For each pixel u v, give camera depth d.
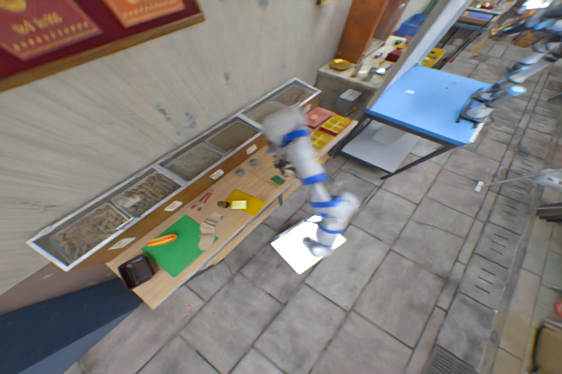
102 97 0.499
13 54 0.340
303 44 0.965
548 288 1.331
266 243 1.501
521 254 1.449
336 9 0.956
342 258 1.439
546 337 1.140
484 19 1.809
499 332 1.205
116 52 0.454
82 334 0.884
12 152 0.447
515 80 0.864
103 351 1.163
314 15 0.868
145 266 0.723
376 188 1.756
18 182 0.499
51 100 0.431
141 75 0.528
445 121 1.057
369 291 1.326
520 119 2.240
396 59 1.280
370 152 1.693
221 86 0.769
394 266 1.408
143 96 0.573
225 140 0.886
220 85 0.761
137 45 0.473
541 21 0.663
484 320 1.237
